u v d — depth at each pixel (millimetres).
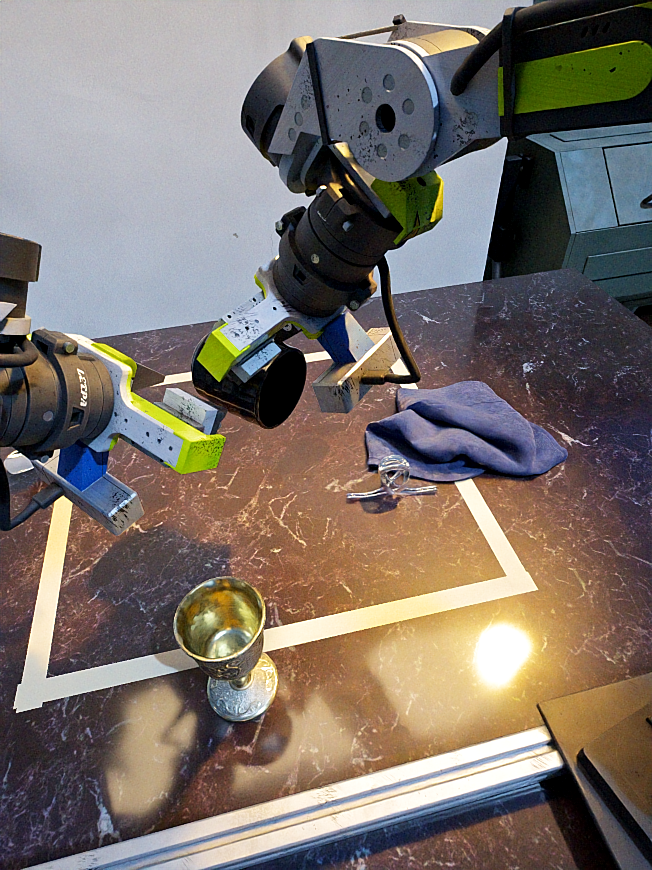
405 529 599
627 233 1240
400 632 510
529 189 1327
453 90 216
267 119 303
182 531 608
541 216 1300
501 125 211
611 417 722
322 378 377
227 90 850
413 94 229
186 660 498
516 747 408
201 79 832
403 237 296
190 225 974
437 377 802
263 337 357
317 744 442
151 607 540
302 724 454
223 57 820
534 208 1321
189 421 340
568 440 693
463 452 635
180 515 626
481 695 465
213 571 568
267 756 437
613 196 1226
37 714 468
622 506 611
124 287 1022
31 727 460
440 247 1122
